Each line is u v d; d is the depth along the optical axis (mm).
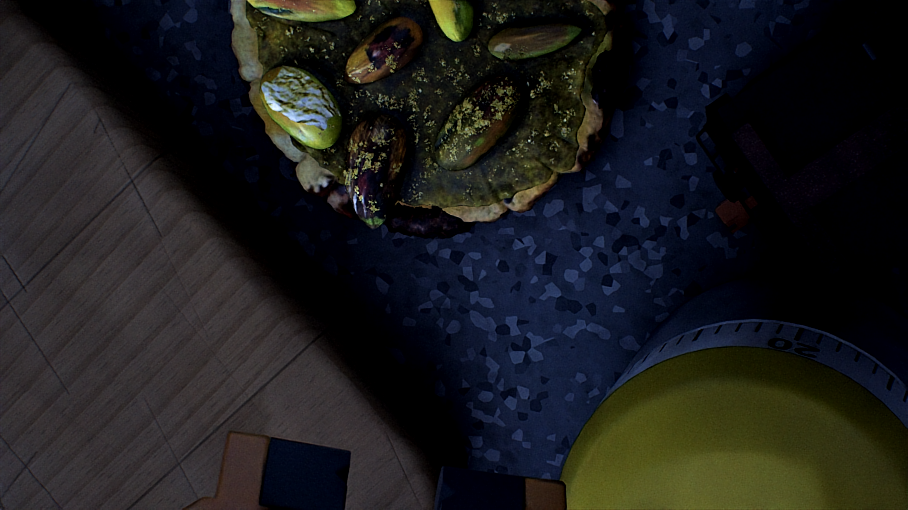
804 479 374
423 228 435
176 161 439
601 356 444
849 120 380
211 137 453
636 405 383
